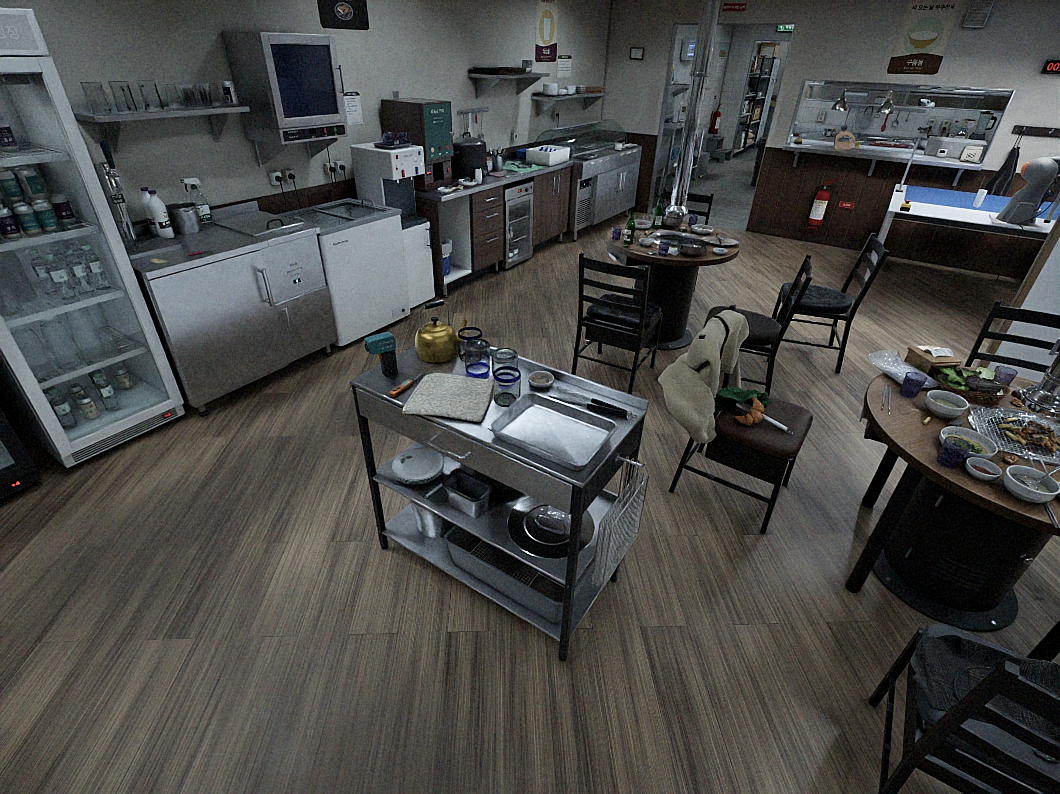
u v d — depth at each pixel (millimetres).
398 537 2226
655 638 1992
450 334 1969
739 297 4803
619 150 6210
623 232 3775
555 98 5560
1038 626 2074
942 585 2069
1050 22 4560
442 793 1562
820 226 6051
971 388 2097
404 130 4061
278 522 2425
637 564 2277
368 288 3789
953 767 1282
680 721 1747
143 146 2943
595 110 6811
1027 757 1257
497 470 1623
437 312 4373
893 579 2212
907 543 2162
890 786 1376
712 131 10604
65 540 2308
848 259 5784
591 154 5828
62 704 1743
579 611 1954
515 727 1719
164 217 2933
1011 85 4845
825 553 2353
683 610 2095
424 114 3918
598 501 2007
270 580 2163
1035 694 1024
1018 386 2163
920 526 2095
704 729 1728
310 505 2518
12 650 1891
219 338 2967
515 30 5120
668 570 2254
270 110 3141
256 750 1645
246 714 1732
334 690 1803
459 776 1600
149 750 1637
